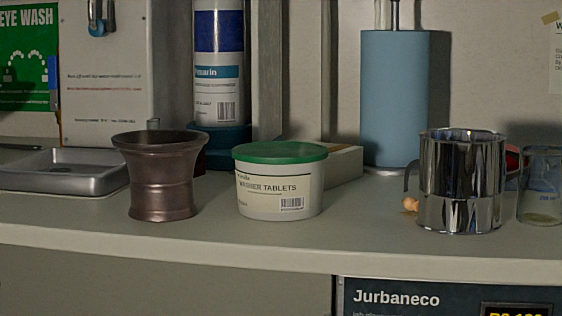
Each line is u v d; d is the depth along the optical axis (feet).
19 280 3.318
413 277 2.796
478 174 2.967
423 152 3.084
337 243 2.936
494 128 4.778
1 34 5.446
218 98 4.385
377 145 4.189
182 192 3.263
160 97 4.401
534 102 4.690
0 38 5.454
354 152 4.004
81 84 4.366
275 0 4.591
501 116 4.755
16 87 5.490
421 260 2.777
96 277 3.215
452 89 4.797
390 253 2.808
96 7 4.261
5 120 5.577
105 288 3.214
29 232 3.142
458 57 4.753
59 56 4.374
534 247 2.828
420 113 4.169
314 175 3.263
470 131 3.275
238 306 3.084
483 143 2.938
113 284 3.201
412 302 2.880
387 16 4.809
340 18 4.879
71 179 3.620
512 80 4.699
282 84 5.042
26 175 3.678
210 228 3.143
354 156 4.008
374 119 4.177
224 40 4.330
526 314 2.772
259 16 4.251
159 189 3.215
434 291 2.852
